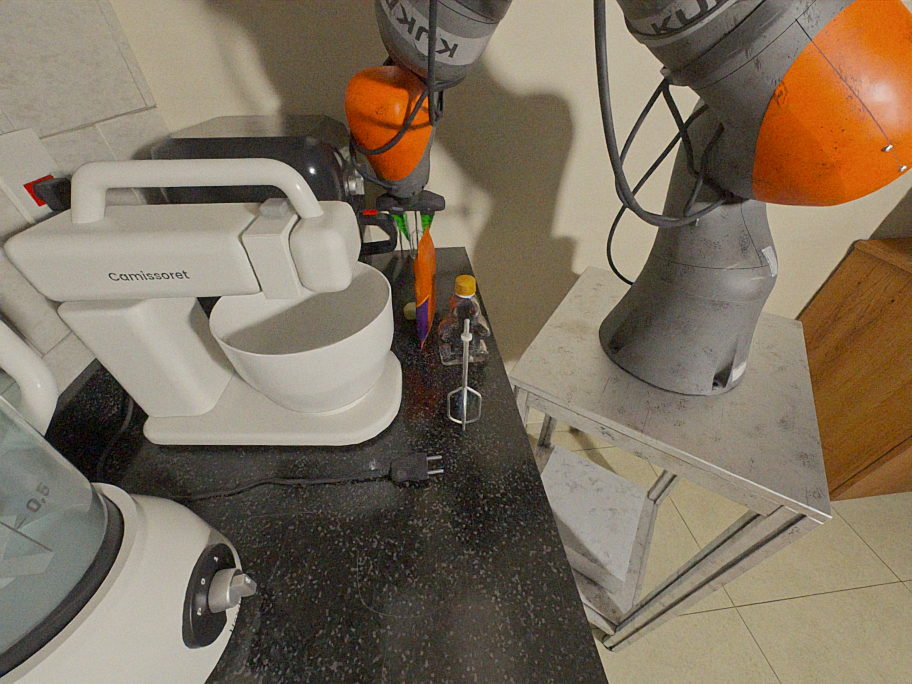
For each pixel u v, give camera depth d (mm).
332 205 378
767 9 292
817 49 302
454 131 771
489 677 305
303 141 511
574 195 894
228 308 436
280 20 628
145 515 274
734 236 488
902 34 295
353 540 387
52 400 261
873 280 1055
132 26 611
